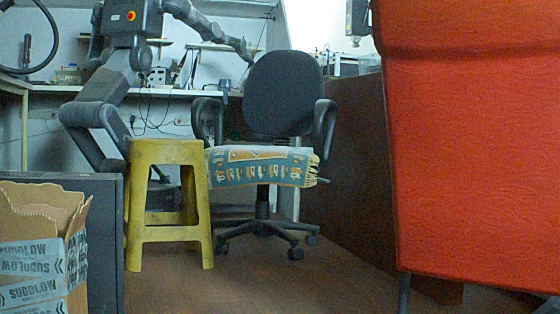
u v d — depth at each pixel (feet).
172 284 6.074
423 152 3.381
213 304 5.463
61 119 7.816
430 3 3.091
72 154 11.488
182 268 6.784
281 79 8.943
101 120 7.507
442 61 3.192
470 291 6.038
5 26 10.853
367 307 5.510
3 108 10.962
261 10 12.147
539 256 2.962
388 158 6.906
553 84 2.801
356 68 11.137
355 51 15.341
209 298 5.651
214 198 10.983
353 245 7.906
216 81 12.356
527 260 3.011
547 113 2.847
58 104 11.331
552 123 2.840
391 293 6.001
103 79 8.065
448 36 3.089
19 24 10.946
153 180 9.226
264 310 5.351
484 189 3.133
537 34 2.756
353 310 5.413
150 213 7.592
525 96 2.906
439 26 3.104
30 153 11.203
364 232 7.551
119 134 7.808
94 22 8.985
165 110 12.051
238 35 12.440
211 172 7.514
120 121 7.811
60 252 3.421
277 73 8.984
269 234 8.150
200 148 6.952
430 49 3.200
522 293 5.889
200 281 6.260
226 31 12.351
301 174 7.233
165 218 7.680
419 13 3.163
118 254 4.663
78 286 3.962
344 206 8.284
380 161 7.128
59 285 3.421
